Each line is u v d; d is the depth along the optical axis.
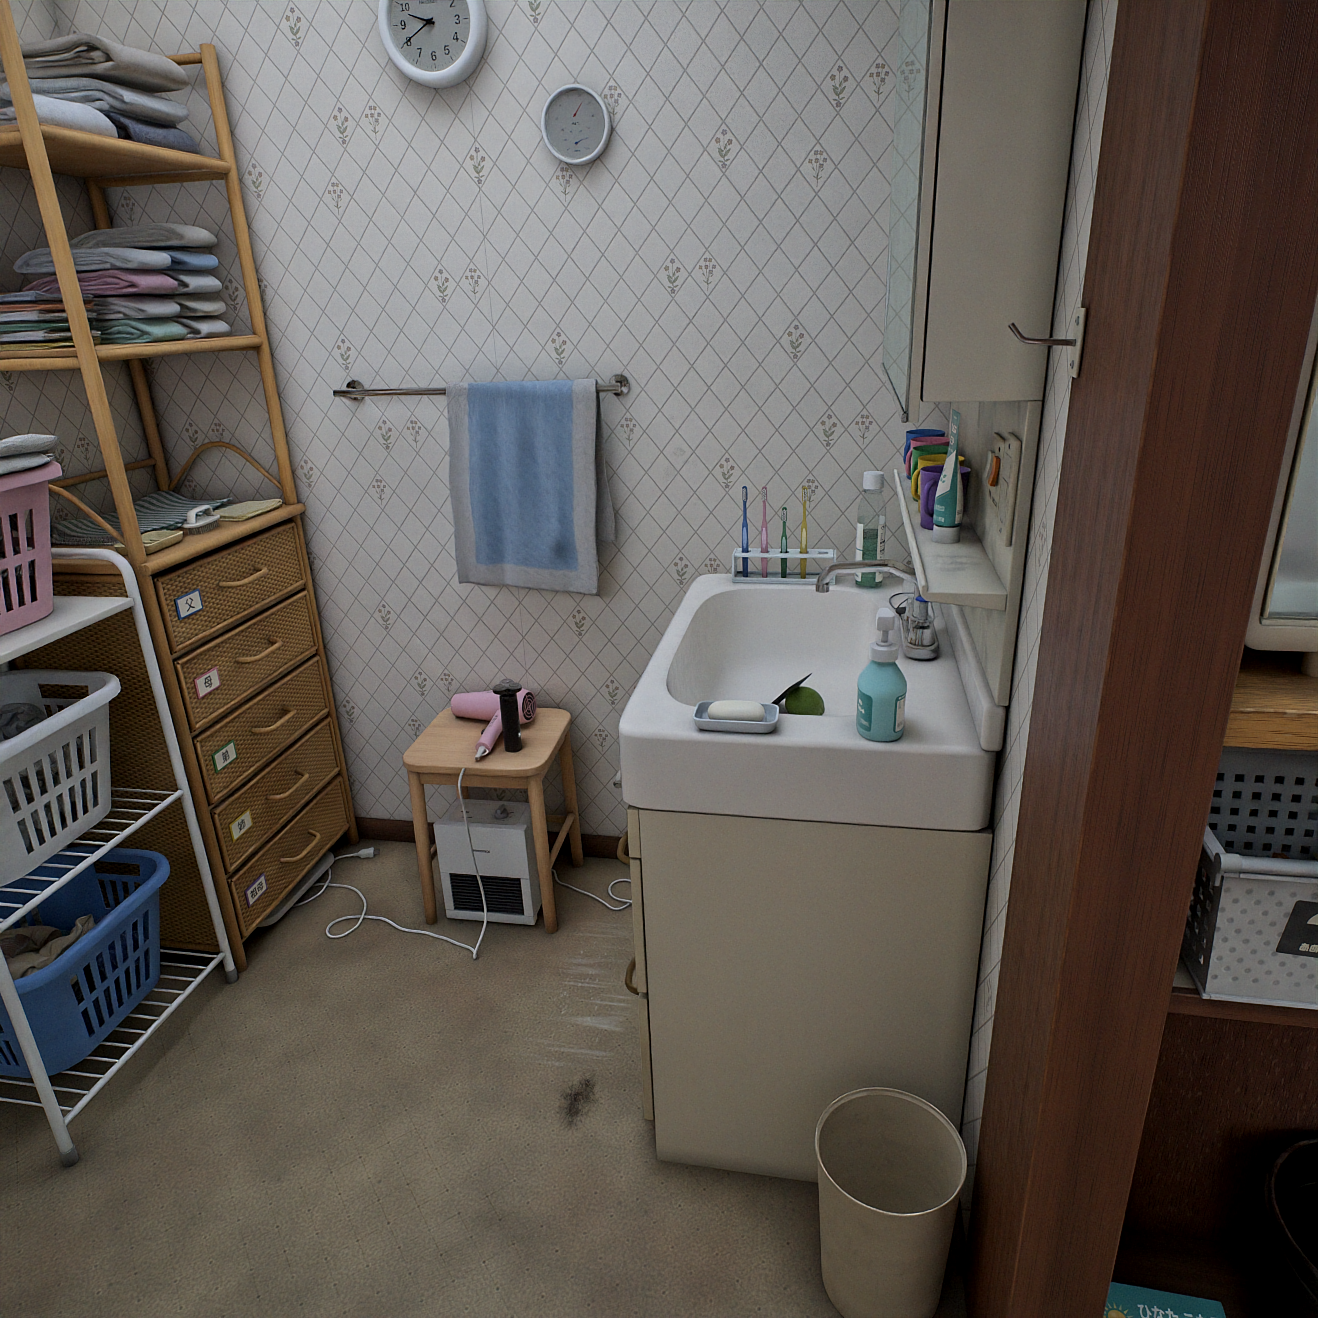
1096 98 0.808
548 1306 1.288
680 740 1.203
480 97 1.734
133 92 1.658
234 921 1.923
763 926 1.290
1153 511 0.669
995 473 1.106
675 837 1.264
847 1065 1.353
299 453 2.072
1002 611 1.081
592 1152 1.517
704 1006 1.363
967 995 1.268
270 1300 1.309
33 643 1.420
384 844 2.406
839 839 1.216
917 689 1.311
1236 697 0.739
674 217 1.747
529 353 1.893
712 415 1.868
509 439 1.883
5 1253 1.390
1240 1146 1.252
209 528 1.871
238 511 1.978
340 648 2.241
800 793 1.198
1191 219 0.599
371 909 2.149
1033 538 1.005
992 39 0.866
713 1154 1.470
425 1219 1.417
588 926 2.062
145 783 1.827
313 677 2.190
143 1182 1.495
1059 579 0.879
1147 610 0.695
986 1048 1.179
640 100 1.686
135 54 1.629
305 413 2.034
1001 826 1.131
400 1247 1.376
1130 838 0.765
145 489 2.104
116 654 1.723
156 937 1.783
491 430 1.891
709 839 1.255
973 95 0.885
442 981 1.912
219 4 1.761
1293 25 0.554
